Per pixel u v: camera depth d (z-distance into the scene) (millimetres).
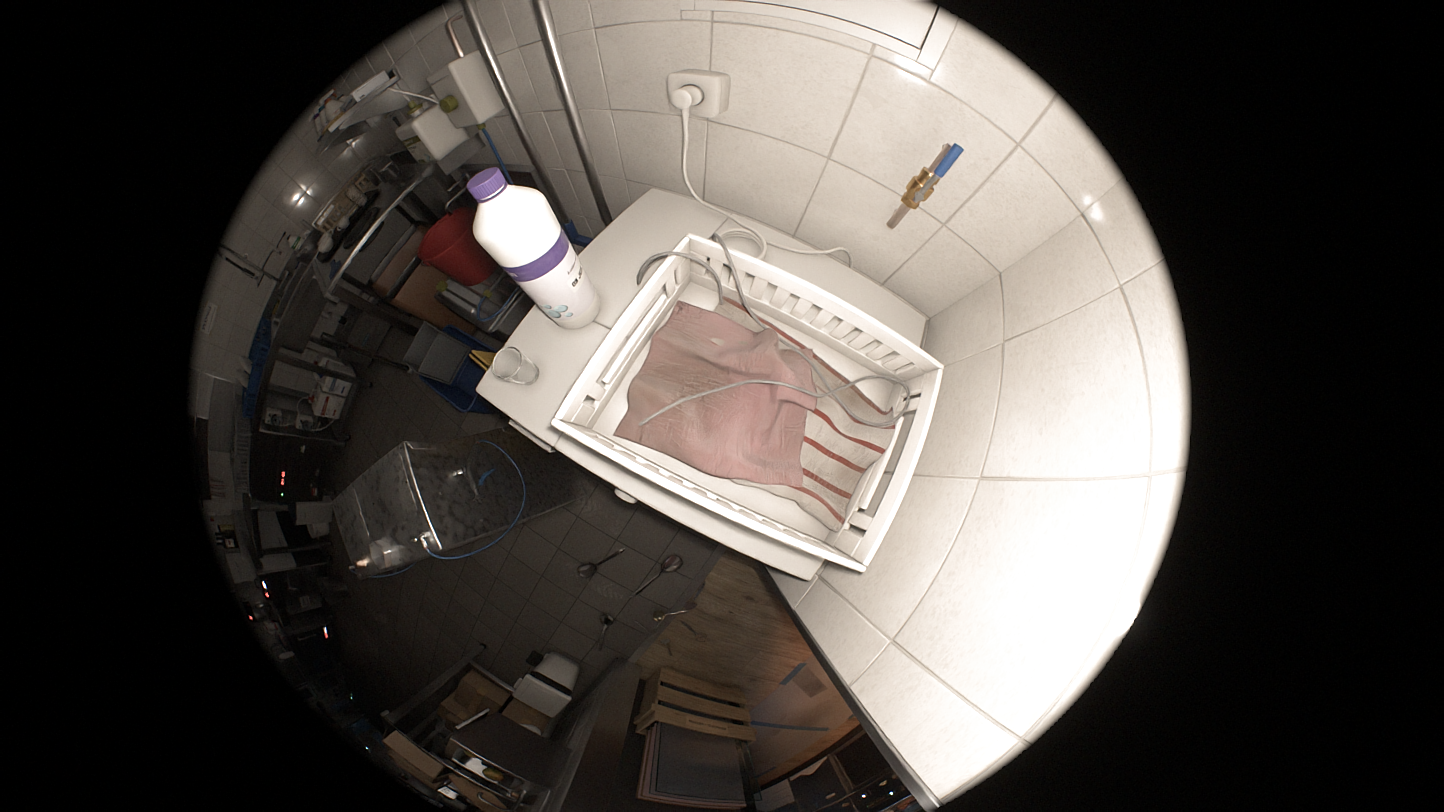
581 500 1180
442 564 1097
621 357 338
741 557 1134
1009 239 201
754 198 442
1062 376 131
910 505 296
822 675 985
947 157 145
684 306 396
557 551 1135
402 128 238
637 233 445
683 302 397
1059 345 138
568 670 923
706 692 893
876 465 324
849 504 335
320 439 944
